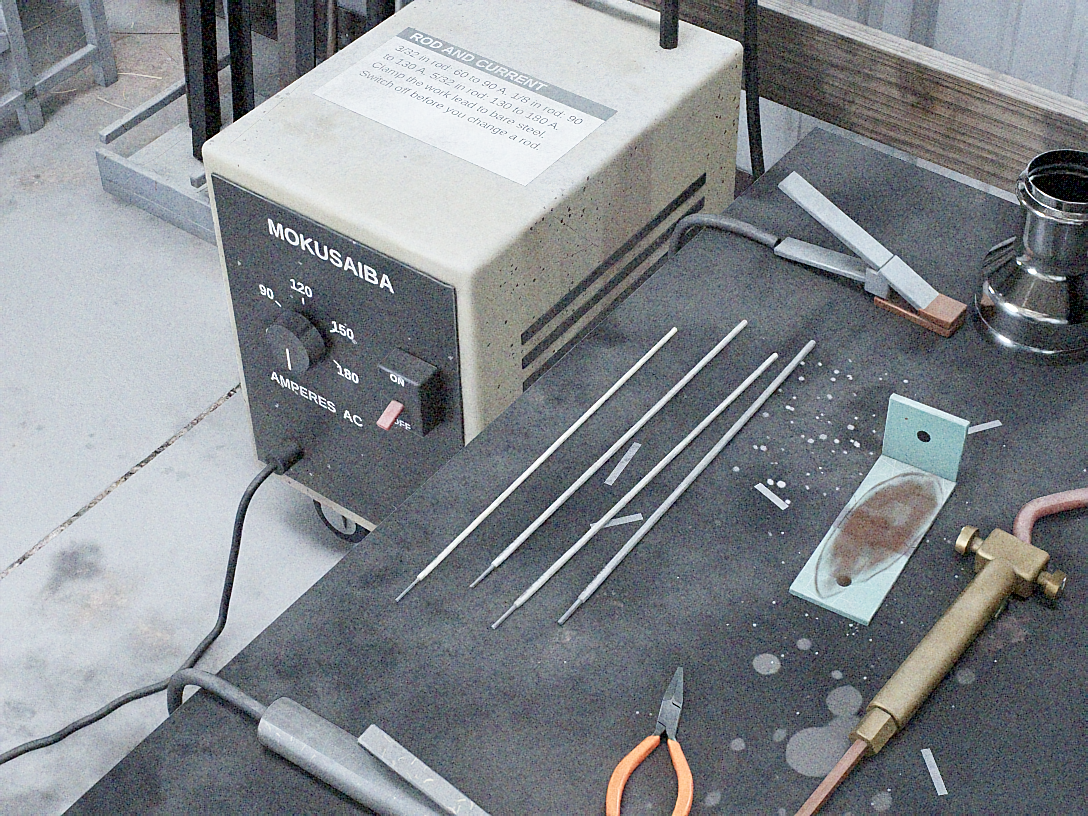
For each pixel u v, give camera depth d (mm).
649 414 1461
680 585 1339
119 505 2545
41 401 2698
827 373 1499
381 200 1992
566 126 2084
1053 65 2486
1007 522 1378
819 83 2480
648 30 2225
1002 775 1217
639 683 1276
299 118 2104
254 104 3014
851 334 1532
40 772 2228
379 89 2143
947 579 1339
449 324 1969
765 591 1334
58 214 3017
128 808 1209
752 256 1608
